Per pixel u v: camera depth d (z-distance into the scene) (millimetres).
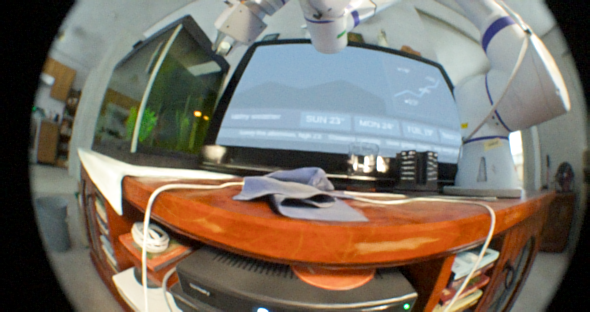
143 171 172
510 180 149
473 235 85
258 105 486
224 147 432
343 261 93
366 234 94
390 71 534
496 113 168
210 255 159
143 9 630
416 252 89
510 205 90
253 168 406
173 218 103
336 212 131
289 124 455
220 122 466
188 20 252
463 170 272
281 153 419
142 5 561
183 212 103
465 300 97
